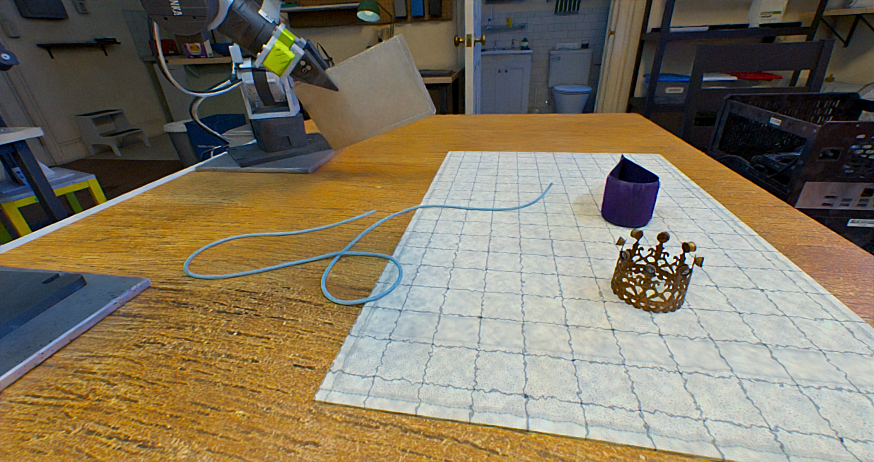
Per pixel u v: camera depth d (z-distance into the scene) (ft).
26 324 0.893
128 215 1.533
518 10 13.205
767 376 0.700
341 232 1.317
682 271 0.791
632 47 7.859
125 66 13.679
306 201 1.589
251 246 1.252
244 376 0.760
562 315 0.873
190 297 1.009
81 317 0.909
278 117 2.104
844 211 1.852
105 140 12.140
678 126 8.415
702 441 0.595
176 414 0.688
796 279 0.959
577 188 1.575
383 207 1.499
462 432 0.633
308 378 0.749
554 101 13.322
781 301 0.886
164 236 1.347
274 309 0.949
